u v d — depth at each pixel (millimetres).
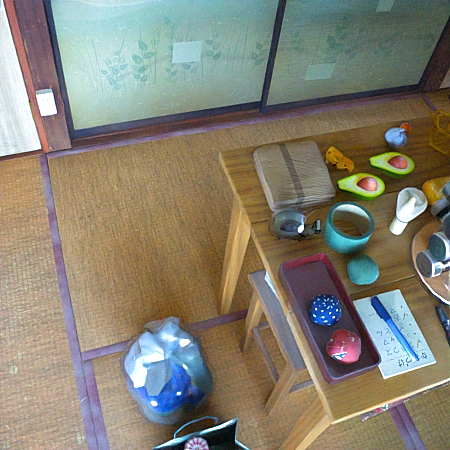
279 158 1079
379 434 1484
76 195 1882
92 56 1784
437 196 1076
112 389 1482
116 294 1664
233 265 1401
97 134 2074
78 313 1610
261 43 1989
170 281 1714
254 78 2123
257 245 1001
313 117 2273
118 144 2052
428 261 907
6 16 1519
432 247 888
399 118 2336
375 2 1961
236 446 1235
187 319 1640
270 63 2038
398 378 858
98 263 1725
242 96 2183
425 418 1526
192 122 2176
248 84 2139
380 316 913
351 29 2033
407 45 2210
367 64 2224
